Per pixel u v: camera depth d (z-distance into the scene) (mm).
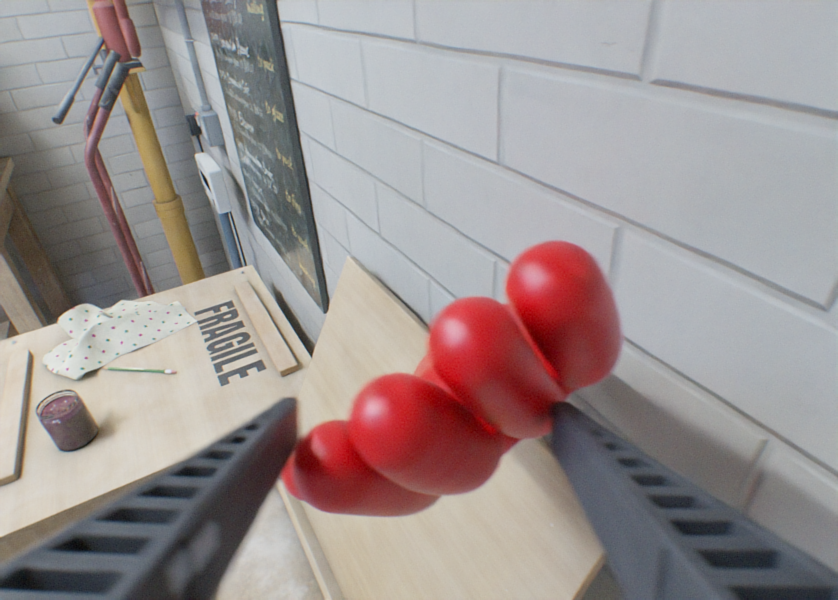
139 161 2104
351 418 125
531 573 383
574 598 354
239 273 1402
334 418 643
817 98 189
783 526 260
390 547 523
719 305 253
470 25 350
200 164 1395
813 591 67
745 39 204
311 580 617
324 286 926
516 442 201
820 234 203
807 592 67
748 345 246
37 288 2123
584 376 159
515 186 365
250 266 1431
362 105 547
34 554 71
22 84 1799
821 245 204
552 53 295
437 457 125
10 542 774
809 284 213
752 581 68
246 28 796
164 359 1104
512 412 134
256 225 1304
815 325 216
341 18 524
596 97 278
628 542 89
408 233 550
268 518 692
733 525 83
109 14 1540
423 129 452
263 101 846
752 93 208
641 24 241
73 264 2153
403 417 119
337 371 650
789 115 199
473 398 126
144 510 85
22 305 1600
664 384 301
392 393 122
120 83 1226
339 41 546
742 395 257
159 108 2053
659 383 305
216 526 89
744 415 260
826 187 196
